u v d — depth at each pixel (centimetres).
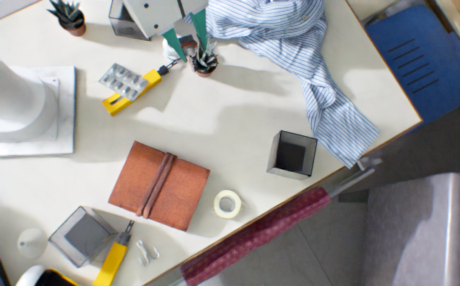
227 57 86.6
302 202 91.5
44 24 83.8
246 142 83.3
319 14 82.6
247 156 82.7
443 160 166.8
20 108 68.7
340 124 85.7
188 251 77.7
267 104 85.4
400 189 109.4
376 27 117.0
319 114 84.0
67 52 83.1
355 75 88.9
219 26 82.3
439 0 127.5
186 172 77.4
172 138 81.8
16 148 76.9
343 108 86.6
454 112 171.8
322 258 153.5
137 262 76.4
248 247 87.5
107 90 82.4
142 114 82.1
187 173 77.3
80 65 82.8
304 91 85.3
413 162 165.2
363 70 89.4
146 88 81.4
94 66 83.1
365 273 120.8
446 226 86.9
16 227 75.3
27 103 70.0
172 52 80.9
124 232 75.7
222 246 89.0
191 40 61.5
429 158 166.3
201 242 78.3
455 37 120.2
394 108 88.3
